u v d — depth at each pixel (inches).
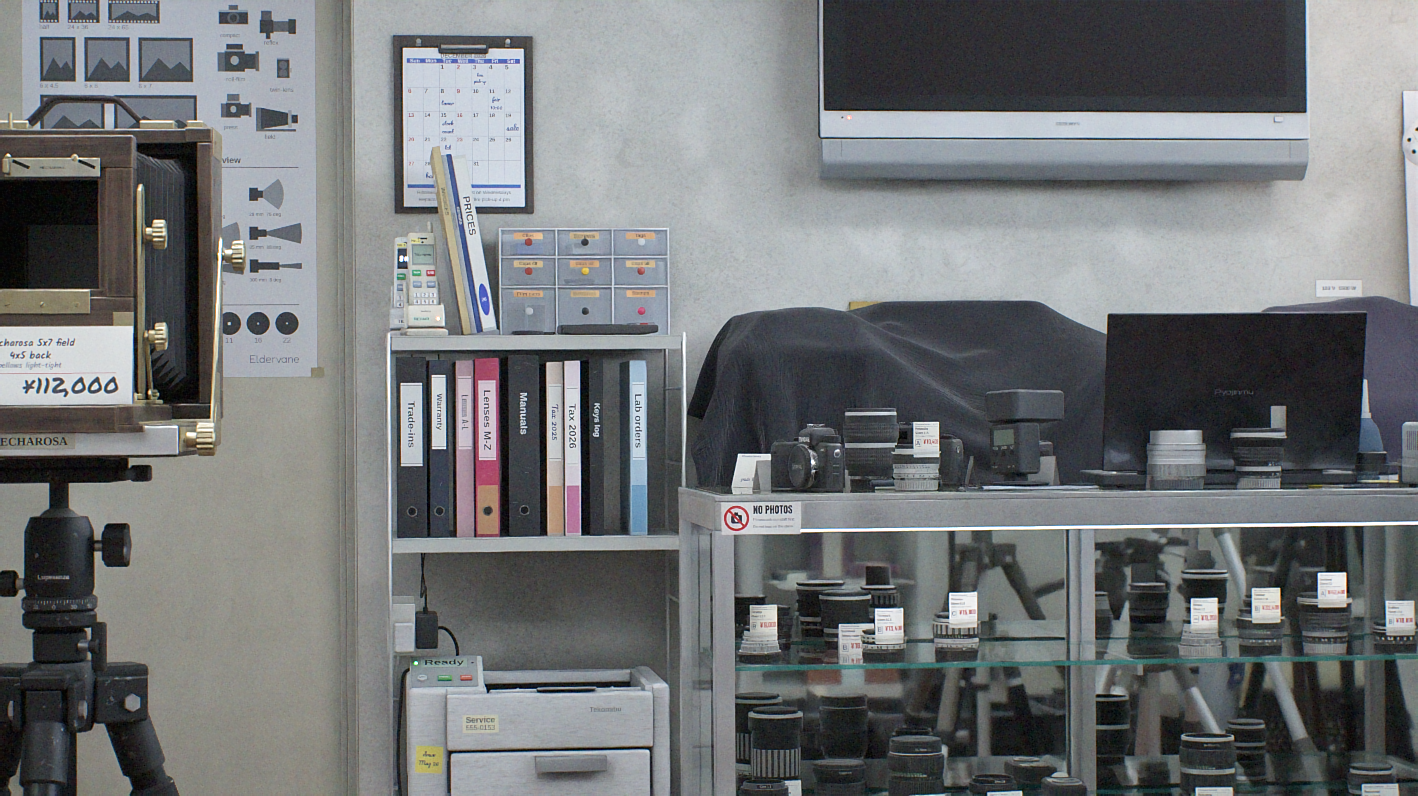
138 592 211.20
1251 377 157.05
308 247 212.65
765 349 192.57
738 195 206.02
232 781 211.92
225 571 211.92
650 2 205.35
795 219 206.48
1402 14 211.63
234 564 212.00
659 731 191.15
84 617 91.34
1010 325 202.71
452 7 203.76
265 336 212.27
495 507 190.79
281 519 212.40
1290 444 158.12
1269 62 206.41
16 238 99.21
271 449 212.33
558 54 204.60
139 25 211.32
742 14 206.10
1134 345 156.49
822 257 206.69
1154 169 206.06
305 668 212.56
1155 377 157.00
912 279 207.42
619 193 205.05
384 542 203.07
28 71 210.41
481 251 193.70
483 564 203.86
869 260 207.07
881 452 156.90
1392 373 200.82
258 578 212.19
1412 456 156.81
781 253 206.35
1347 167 211.12
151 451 86.79
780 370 192.11
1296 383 157.17
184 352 96.85
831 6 202.85
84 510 210.79
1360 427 157.93
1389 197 211.47
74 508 210.70
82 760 210.70
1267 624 155.37
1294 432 157.93
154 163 93.80
